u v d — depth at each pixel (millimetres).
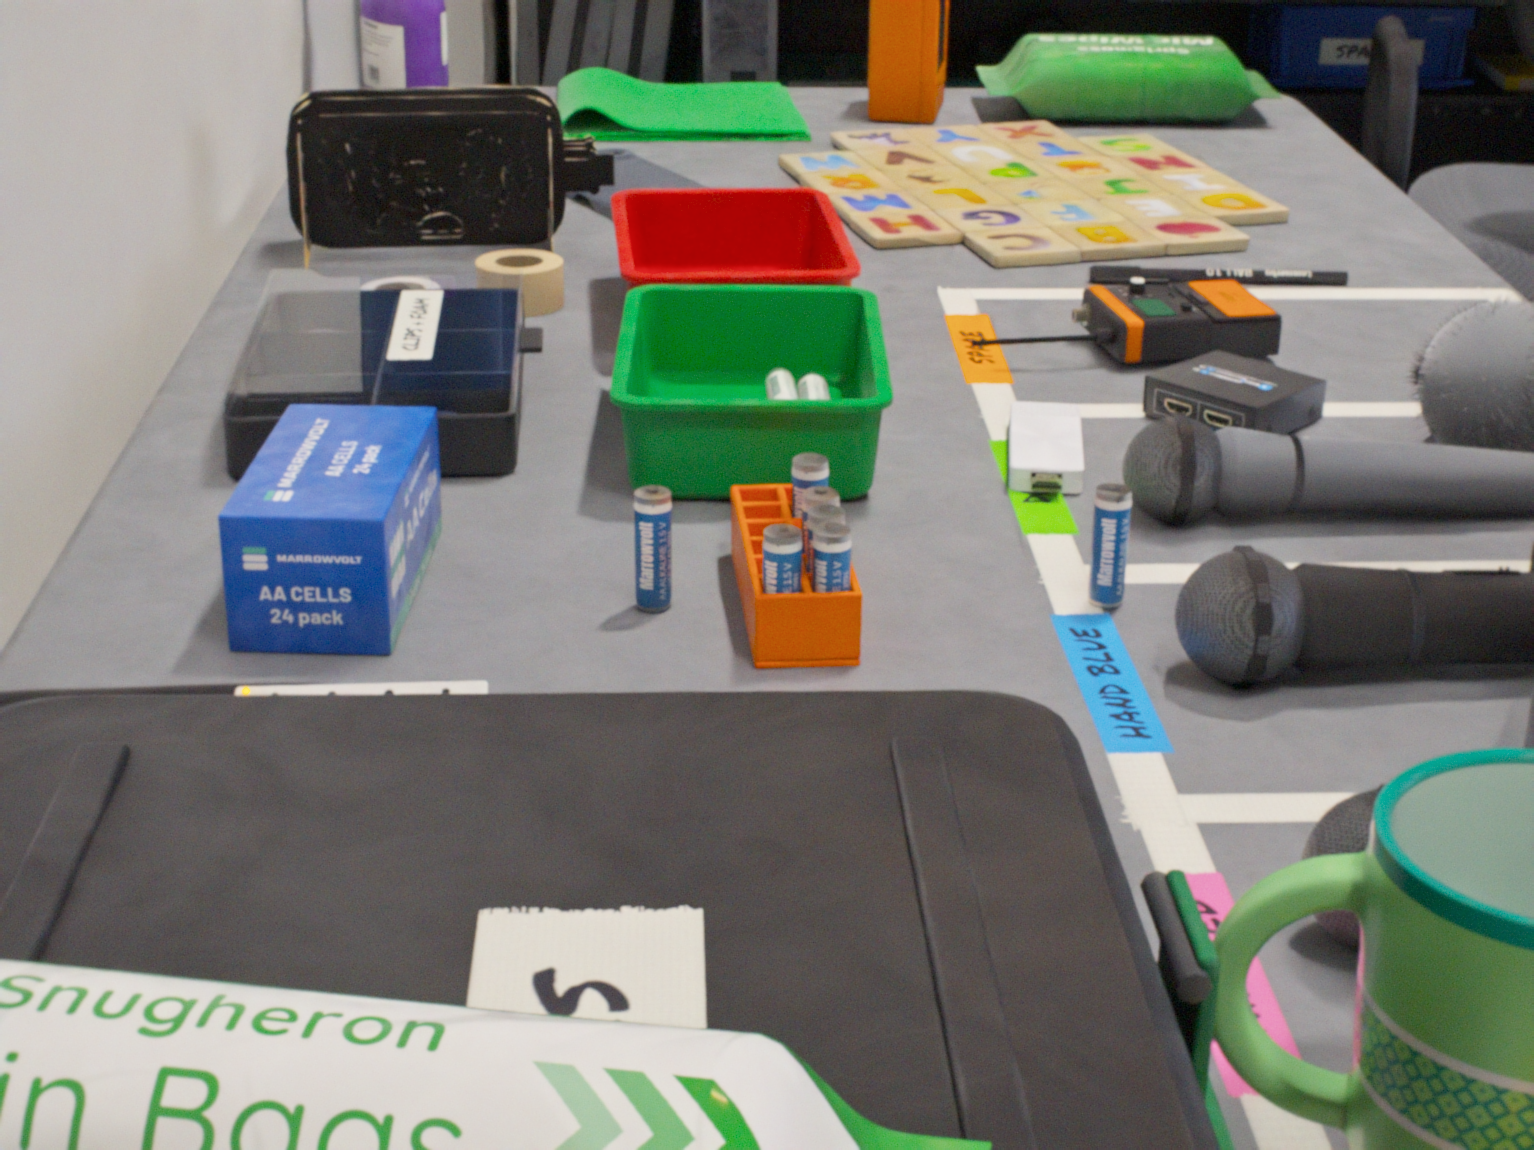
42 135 1025
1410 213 1520
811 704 568
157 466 1074
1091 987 457
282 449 936
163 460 1081
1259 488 1007
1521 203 2471
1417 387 1199
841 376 1181
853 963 464
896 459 1093
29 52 1004
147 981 361
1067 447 1075
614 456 1093
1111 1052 437
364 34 1761
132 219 1199
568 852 502
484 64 3531
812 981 458
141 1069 343
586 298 1323
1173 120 1734
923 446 1110
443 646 901
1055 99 1721
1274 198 1550
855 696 573
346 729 553
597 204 1492
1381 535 1016
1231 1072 652
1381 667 894
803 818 517
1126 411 1157
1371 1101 572
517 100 1365
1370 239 1460
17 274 985
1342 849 690
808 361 1181
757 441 1025
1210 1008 511
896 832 512
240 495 890
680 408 1013
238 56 1498
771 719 561
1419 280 1378
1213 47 1751
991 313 1306
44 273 1028
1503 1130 541
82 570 964
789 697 572
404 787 528
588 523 1017
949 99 1819
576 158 1383
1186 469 997
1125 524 925
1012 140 1657
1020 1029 444
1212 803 794
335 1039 346
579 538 1002
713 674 882
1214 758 825
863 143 1644
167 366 1282
